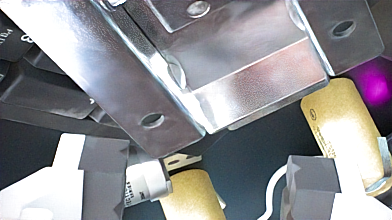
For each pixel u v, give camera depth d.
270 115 0.430
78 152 0.198
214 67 0.323
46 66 0.298
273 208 0.525
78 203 0.194
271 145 0.457
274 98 0.319
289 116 0.438
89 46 0.265
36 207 0.181
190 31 0.303
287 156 0.474
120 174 0.193
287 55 0.325
